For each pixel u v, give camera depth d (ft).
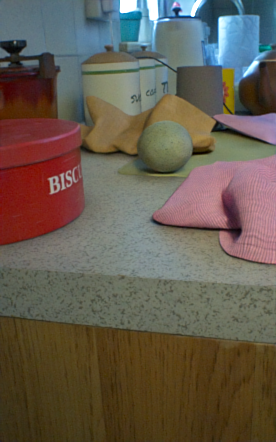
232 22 4.081
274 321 0.934
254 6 10.877
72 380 1.122
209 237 1.167
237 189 1.118
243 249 1.023
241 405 1.023
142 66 2.826
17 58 1.752
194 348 1.003
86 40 3.247
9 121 1.534
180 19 3.523
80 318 1.053
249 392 1.006
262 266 0.997
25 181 1.163
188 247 1.114
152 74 2.899
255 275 0.959
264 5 10.816
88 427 1.162
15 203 1.161
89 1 3.180
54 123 1.425
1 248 1.166
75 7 3.031
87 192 1.608
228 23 4.105
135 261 1.054
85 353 1.083
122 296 1.005
